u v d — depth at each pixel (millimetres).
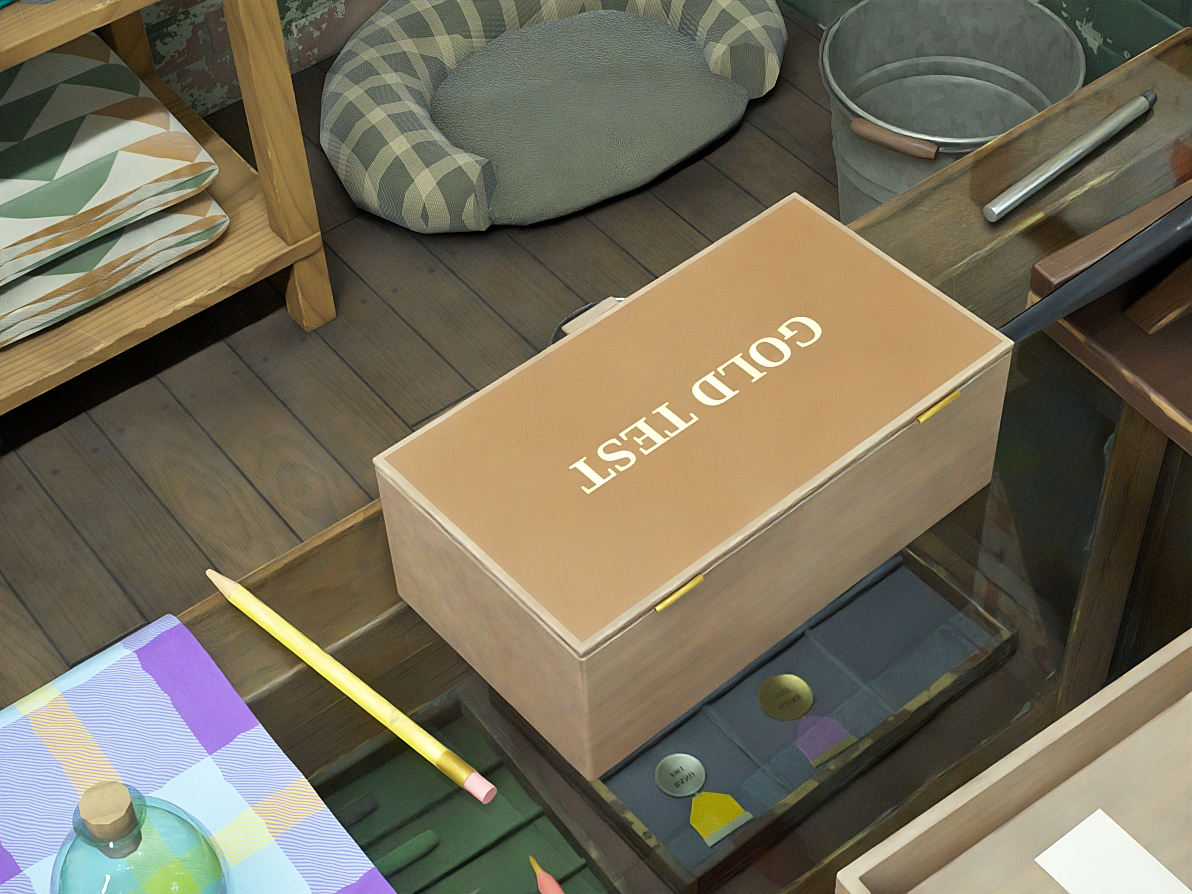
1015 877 643
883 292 724
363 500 2042
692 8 2405
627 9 2459
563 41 2420
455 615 697
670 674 672
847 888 605
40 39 1763
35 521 2042
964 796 623
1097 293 754
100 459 2095
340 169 2270
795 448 676
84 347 2022
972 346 704
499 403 695
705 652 680
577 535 655
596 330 717
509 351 2174
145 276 2064
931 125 2214
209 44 2407
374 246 2296
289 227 2093
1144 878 640
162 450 2100
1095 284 709
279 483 2062
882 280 728
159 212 2061
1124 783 664
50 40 1770
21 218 1958
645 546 650
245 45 1920
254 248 2110
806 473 668
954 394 692
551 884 646
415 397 2135
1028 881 642
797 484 665
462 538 656
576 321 722
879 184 2023
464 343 2186
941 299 720
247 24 1901
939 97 2190
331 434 2104
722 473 670
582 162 2281
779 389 694
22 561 2008
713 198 2326
